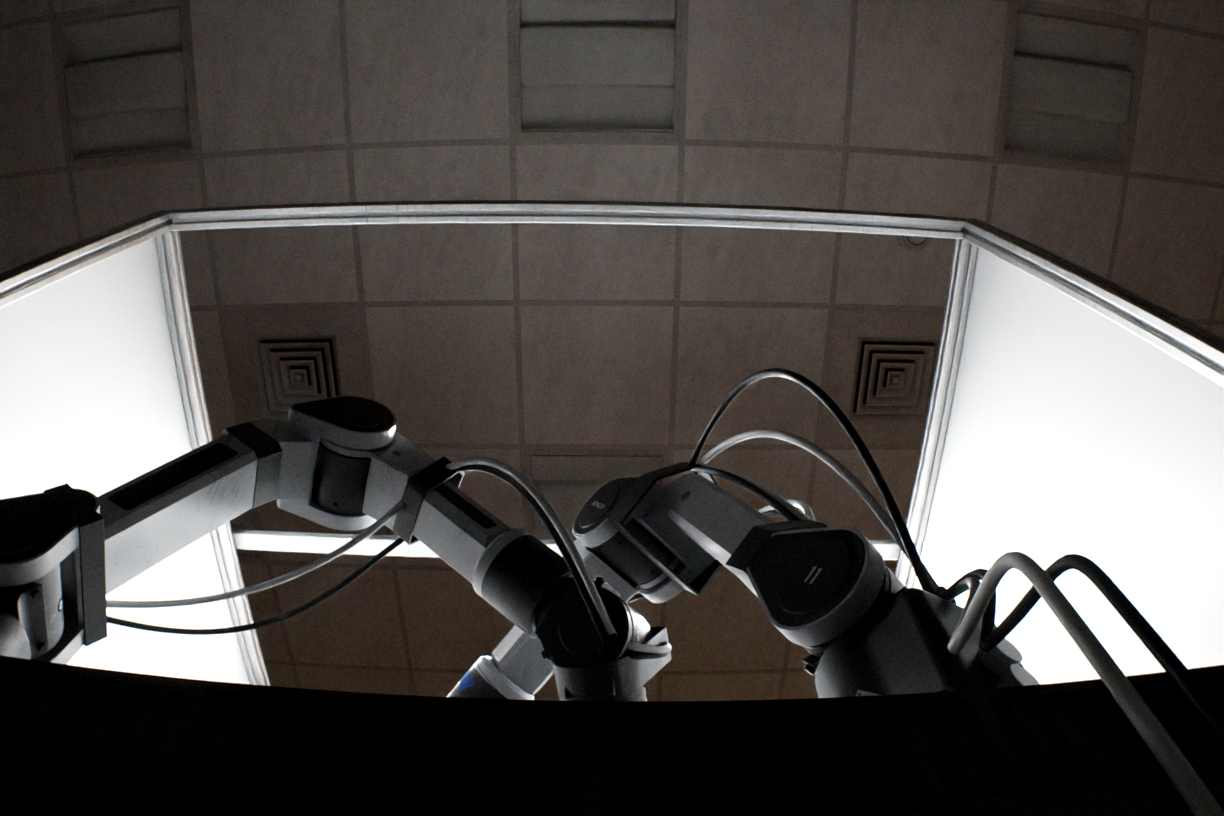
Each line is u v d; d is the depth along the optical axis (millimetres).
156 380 1213
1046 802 180
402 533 613
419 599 3642
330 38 2666
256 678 1563
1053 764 192
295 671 3826
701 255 3019
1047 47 2742
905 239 2964
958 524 1285
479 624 3702
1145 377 795
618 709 215
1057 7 2621
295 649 3769
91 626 430
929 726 212
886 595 370
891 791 187
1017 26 2704
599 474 3460
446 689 3868
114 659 1069
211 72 2694
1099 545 876
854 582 360
